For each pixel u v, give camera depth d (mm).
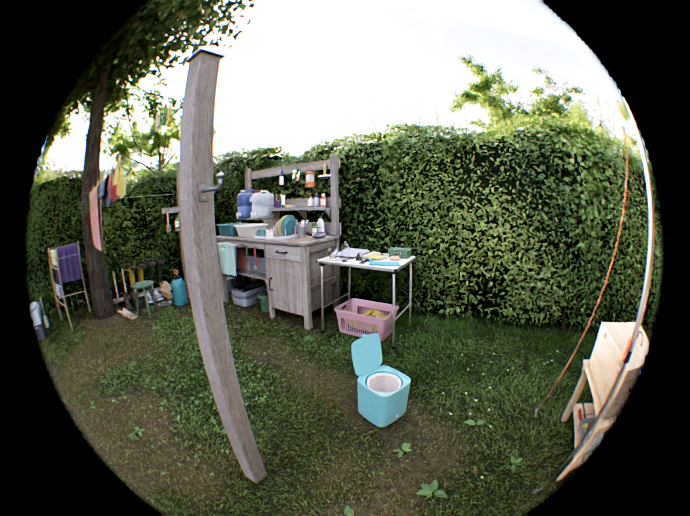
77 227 2395
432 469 960
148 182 3457
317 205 2858
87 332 1961
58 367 1118
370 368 1458
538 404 1209
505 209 2281
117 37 1358
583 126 1737
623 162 1457
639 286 1384
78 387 1082
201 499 694
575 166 1808
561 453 747
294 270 2528
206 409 1361
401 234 2811
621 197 1575
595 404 628
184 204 682
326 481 935
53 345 1387
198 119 635
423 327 2520
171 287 2958
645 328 1352
